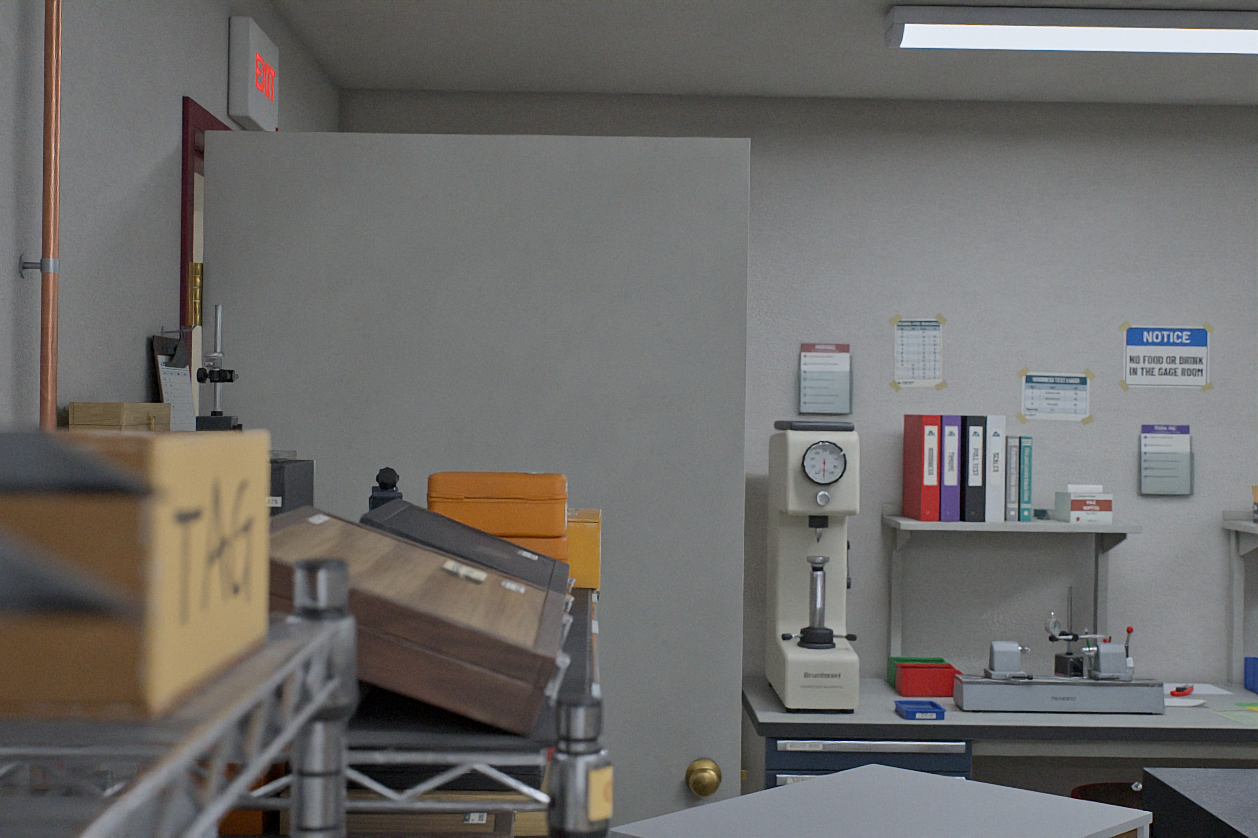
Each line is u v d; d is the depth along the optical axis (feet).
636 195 10.679
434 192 10.694
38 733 1.807
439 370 10.697
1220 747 14.760
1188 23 13.039
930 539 17.008
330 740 2.734
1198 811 10.089
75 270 8.368
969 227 17.008
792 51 14.774
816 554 15.669
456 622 3.294
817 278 16.978
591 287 10.684
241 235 10.710
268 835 5.633
